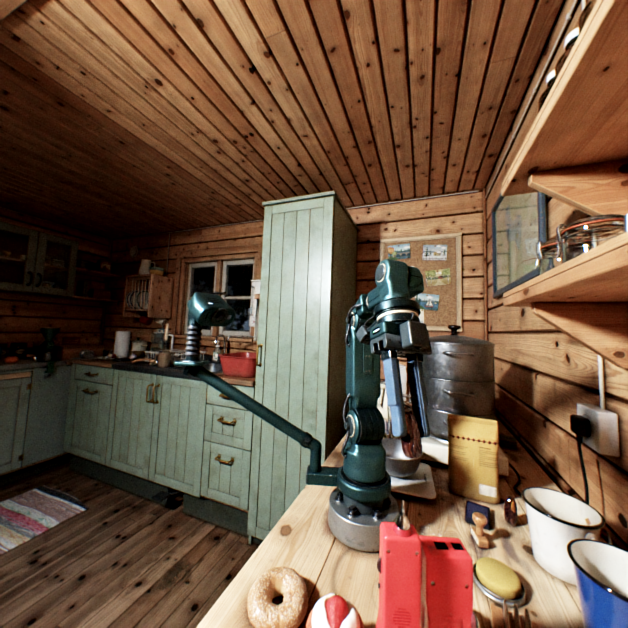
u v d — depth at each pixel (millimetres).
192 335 615
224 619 380
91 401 2095
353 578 450
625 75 349
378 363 605
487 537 553
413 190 1793
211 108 1178
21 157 1586
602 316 500
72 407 2168
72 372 2214
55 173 1746
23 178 1822
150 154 1513
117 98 1143
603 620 342
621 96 379
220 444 1620
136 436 1886
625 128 436
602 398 585
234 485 1564
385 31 851
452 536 552
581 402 675
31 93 1141
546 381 867
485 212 1711
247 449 1548
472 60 931
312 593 425
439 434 858
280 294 1563
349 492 539
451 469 706
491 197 1583
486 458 674
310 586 433
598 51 321
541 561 486
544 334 887
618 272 281
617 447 542
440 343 877
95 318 2945
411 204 1899
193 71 1009
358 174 1633
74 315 2768
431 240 1821
